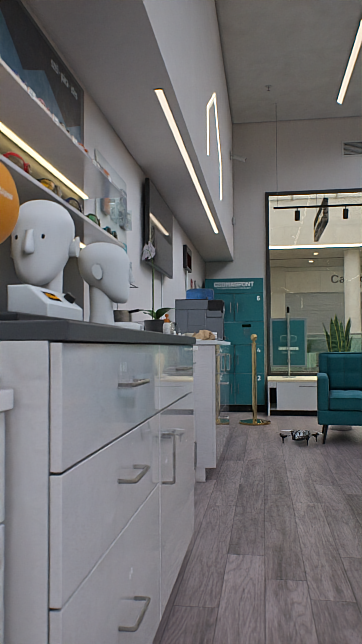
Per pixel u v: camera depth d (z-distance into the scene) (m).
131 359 1.283
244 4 5.236
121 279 1.760
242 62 6.305
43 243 1.370
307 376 7.688
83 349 0.941
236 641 1.661
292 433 5.224
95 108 2.781
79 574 0.906
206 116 4.241
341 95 7.035
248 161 7.995
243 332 7.465
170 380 1.817
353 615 1.817
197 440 3.639
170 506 1.787
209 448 3.627
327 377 4.985
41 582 0.826
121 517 1.176
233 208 7.997
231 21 5.508
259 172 7.967
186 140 3.300
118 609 1.142
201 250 7.072
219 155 5.510
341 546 2.443
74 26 2.121
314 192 7.821
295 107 7.502
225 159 6.465
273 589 2.015
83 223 1.970
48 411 0.838
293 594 1.973
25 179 1.451
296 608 1.868
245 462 4.226
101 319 1.759
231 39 5.831
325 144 7.856
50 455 0.835
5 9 1.756
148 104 2.807
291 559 2.297
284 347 7.570
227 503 3.124
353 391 5.286
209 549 2.417
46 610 0.824
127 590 1.219
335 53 6.124
